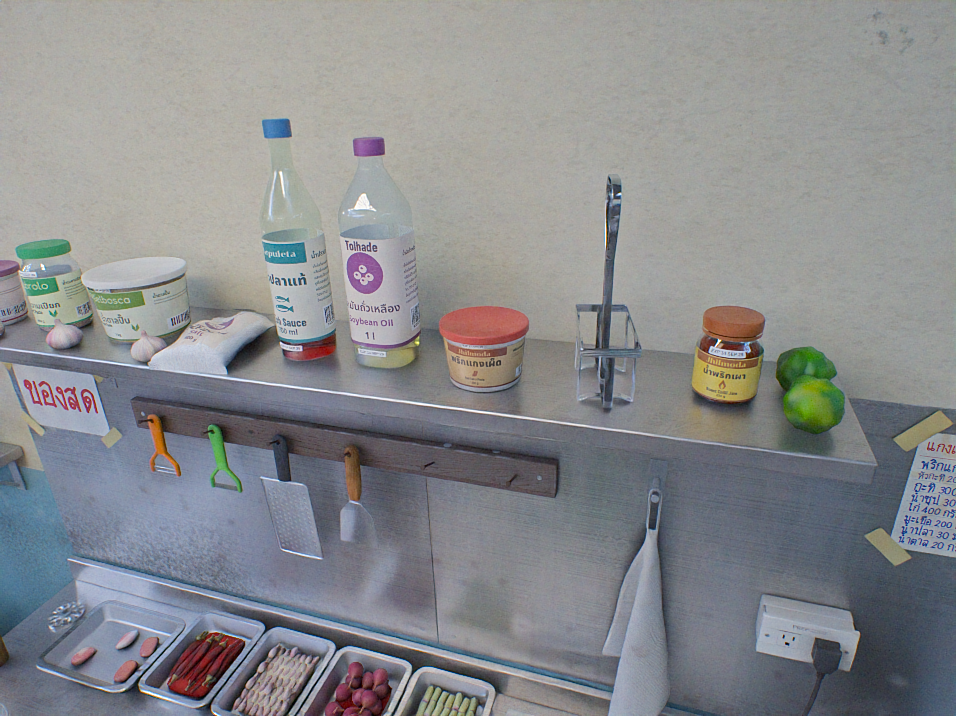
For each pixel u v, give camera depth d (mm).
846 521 824
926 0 596
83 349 867
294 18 791
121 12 862
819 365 662
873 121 646
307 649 1218
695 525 898
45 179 1023
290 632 1230
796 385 614
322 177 866
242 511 1194
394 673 1163
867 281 707
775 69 655
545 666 1105
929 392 733
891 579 837
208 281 1001
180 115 897
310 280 764
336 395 727
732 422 638
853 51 628
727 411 659
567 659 1082
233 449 1133
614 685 1072
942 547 797
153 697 1151
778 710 983
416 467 993
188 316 925
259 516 1184
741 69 664
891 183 663
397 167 827
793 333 754
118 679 1176
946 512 778
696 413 657
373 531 1038
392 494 1056
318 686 1118
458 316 742
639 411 664
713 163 708
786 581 888
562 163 759
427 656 1160
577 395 685
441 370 772
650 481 889
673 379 732
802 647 869
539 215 793
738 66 664
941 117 627
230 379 770
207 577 1312
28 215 1066
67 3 882
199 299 1022
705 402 678
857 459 571
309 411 1040
